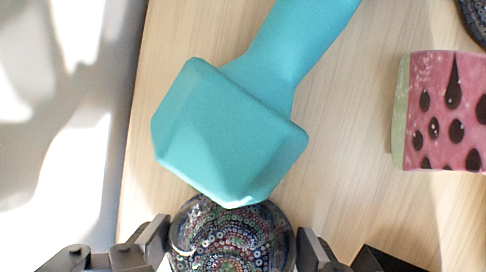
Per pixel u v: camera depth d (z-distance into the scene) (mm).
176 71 141
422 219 147
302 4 91
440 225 147
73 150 128
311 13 91
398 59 132
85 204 149
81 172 139
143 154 151
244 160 89
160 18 136
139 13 161
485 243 147
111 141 165
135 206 158
